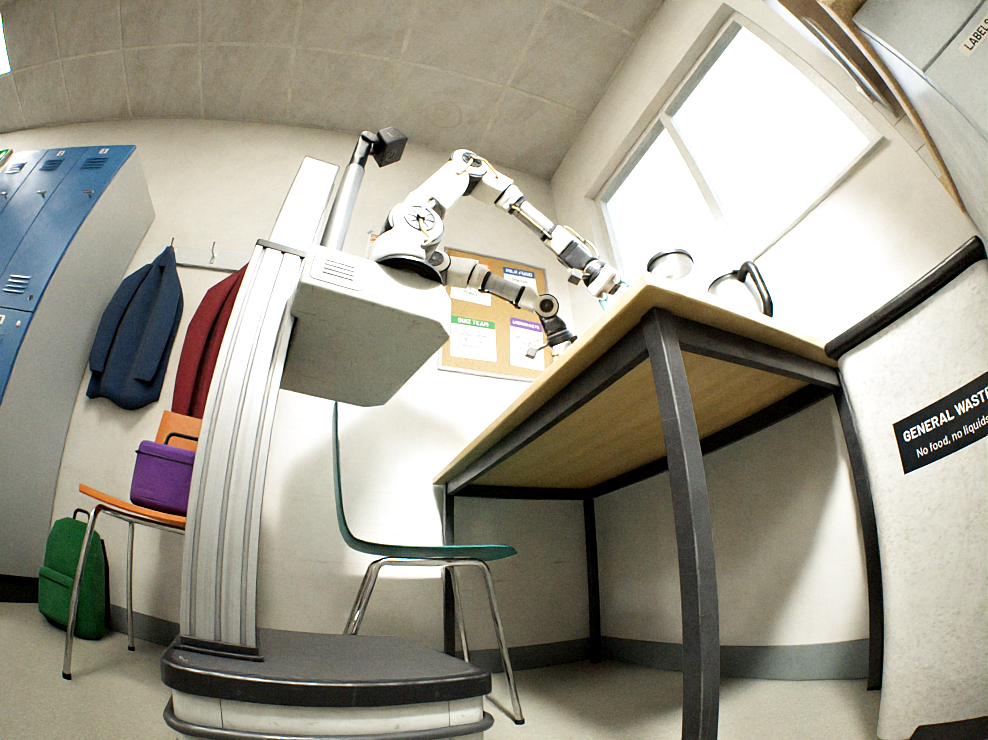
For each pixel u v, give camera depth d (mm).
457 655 1260
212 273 1555
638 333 578
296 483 1353
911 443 344
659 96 1563
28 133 1343
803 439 851
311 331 677
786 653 706
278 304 633
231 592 431
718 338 580
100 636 699
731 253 1227
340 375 826
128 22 1127
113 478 1074
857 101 653
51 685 308
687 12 1292
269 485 1313
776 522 876
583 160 2200
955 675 167
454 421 1669
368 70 1854
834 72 699
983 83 109
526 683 1121
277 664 409
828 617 643
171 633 935
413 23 1622
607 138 1958
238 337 575
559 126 2248
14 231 802
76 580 513
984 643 150
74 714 273
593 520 1586
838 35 497
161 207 1579
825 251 823
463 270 1096
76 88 1322
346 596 1243
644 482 1427
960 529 246
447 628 1231
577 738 638
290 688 348
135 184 1262
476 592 1398
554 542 1583
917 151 517
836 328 790
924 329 339
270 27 1495
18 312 744
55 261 862
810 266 871
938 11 118
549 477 1430
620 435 1038
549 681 1128
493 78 1957
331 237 839
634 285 533
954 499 265
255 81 1777
